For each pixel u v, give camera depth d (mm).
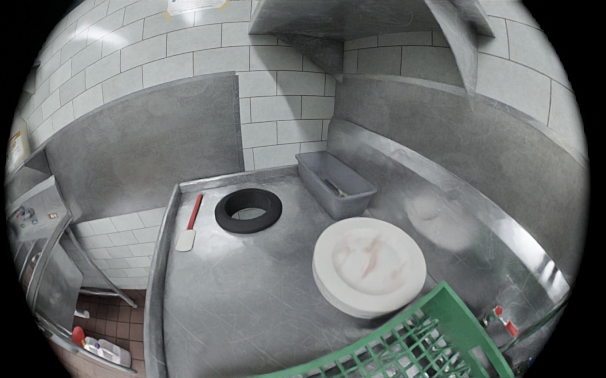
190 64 454
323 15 302
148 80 414
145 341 170
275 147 741
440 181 332
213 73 504
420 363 215
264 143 715
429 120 345
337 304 300
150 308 235
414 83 348
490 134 204
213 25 402
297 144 768
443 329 217
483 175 238
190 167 648
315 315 310
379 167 519
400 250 389
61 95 193
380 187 529
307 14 302
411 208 422
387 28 309
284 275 393
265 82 589
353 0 203
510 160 170
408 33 294
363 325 283
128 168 531
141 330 686
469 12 85
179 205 593
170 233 461
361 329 276
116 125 429
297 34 476
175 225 504
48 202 291
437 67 269
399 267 352
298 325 291
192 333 245
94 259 602
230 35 447
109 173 493
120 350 415
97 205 513
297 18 331
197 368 183
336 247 405
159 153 567
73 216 444
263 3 236
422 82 325
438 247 342
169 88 467
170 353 192
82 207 466
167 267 370
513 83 113
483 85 182
